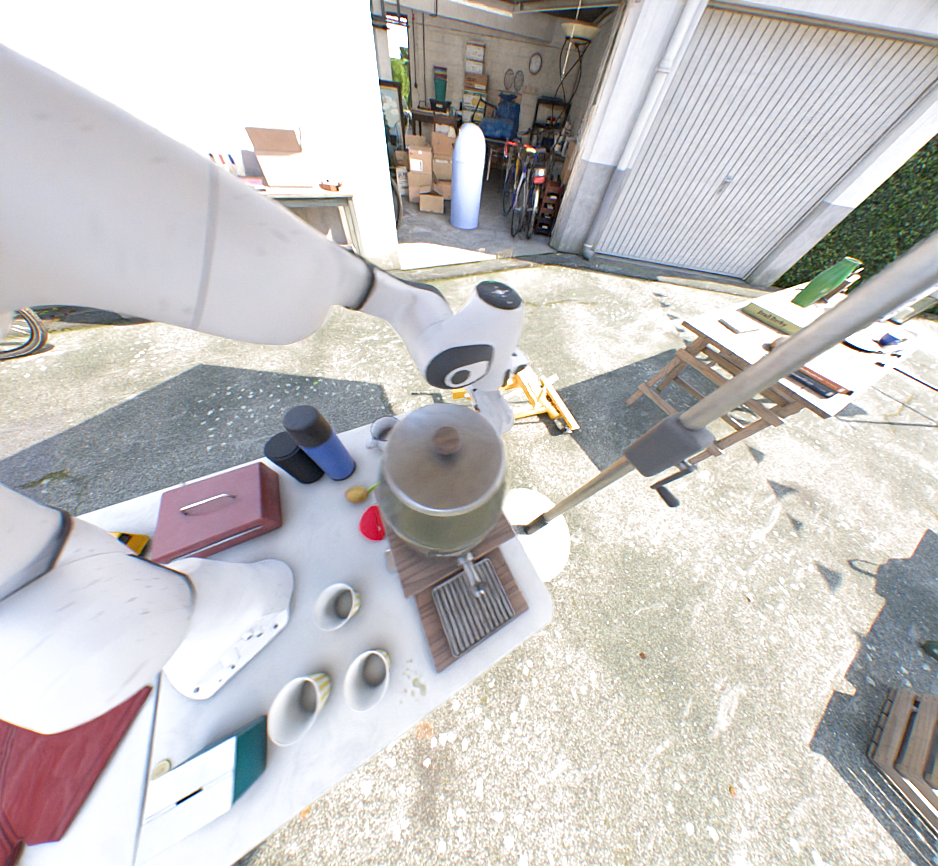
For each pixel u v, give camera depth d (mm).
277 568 535
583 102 4554
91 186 109
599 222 3307
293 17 1533
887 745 985
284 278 167
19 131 96
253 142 1617
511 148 5356
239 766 362
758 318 1496
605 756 927
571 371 2178
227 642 426
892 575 1426
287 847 759
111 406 1544
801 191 3029
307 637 501
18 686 193
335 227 2384
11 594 218
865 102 2482
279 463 562
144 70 1456
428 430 284
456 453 270
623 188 3224
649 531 1432
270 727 380
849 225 3117
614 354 2387
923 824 910
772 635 1200
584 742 942
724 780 922
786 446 1921
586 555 1323
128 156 115
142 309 145
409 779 853
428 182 4147
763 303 1498
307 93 1758
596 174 3049
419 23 5304
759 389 356
